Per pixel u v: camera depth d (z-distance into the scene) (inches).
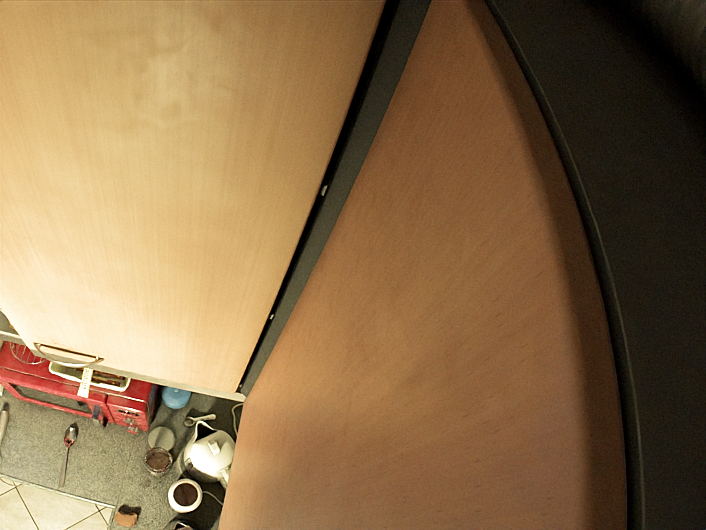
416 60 9.32
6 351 51.60
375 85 11.82
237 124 14.20
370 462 8.25
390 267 9.57
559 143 4.95
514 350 4.56
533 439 3.85
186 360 33.61
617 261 3.93
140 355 34.77
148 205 18.93
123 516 52.33
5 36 12.52
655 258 4.00
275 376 23.59
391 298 9.17
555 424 3.57
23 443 56.90
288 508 13.73
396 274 9.12
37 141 16.70
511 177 5.09
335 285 14.55
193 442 51.12
